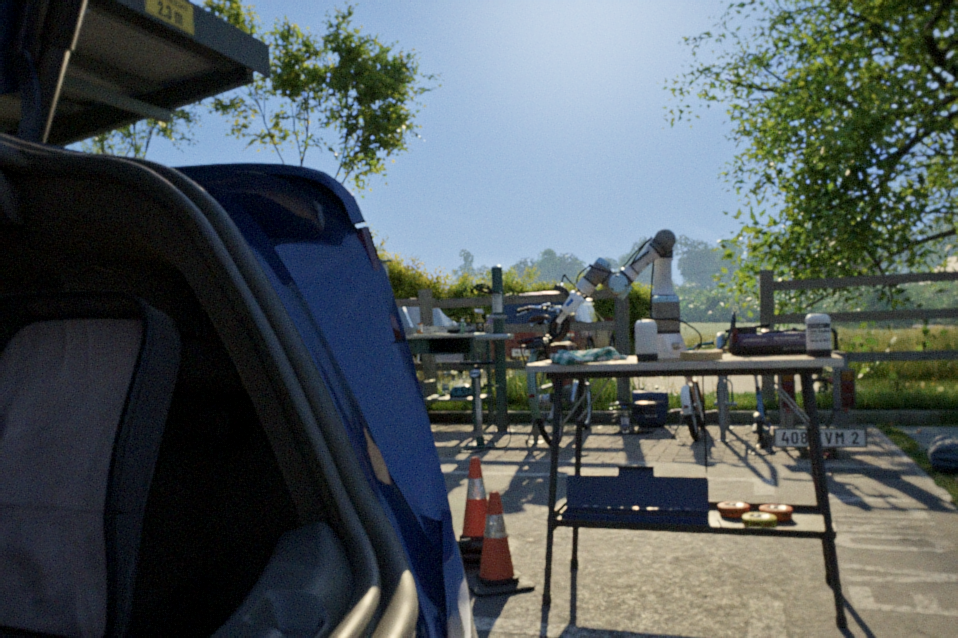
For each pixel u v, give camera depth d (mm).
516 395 8209
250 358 725
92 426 740
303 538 652
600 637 2242
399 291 20872
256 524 935
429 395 7471
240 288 717
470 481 3023
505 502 4061
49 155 792
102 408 744
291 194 873
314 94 9105
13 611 724
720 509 2620
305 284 813
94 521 694
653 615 2400
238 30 5488
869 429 6241
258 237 822
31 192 814
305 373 724
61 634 695
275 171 883
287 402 696
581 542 3249
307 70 9277
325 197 868
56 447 750
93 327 784
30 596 718
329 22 8607
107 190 777
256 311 713
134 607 900
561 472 4854
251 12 8752
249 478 938
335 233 850
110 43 5345
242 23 8663
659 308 2641
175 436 975
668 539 3246
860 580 2648
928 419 6423
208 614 958
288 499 922
